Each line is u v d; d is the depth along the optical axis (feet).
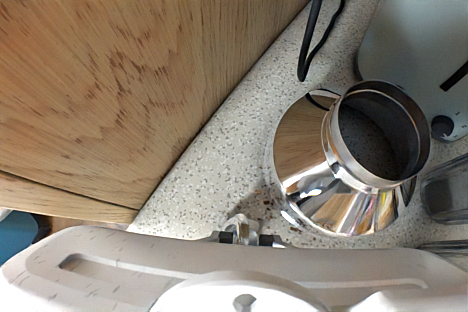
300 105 0.635
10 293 0.176
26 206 0.330
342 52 0.861
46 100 0.271
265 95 0.818
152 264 0.289
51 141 0.315
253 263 0.316
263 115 0.798
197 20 0.449
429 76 0.544
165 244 0.359
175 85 0.532
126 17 0.306
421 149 0.455
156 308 0.191
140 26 0.340
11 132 0.244
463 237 0.642
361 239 0.674
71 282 0.212
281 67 0.849
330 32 0.892
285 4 0.771
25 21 0.185
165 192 0.743
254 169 0.750
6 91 0.211
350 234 0.558
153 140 0.590
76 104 0.323
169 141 0.668
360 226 0.542
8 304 0.178
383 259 0.321
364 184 0.457
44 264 0.234
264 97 0.816
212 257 0.328
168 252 0.331
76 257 0.285
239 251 0.355
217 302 0.186
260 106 0.808
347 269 0.296
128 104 0.432
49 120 0.293
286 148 0.601
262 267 0.305
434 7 0.392
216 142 0.780
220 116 0.804
